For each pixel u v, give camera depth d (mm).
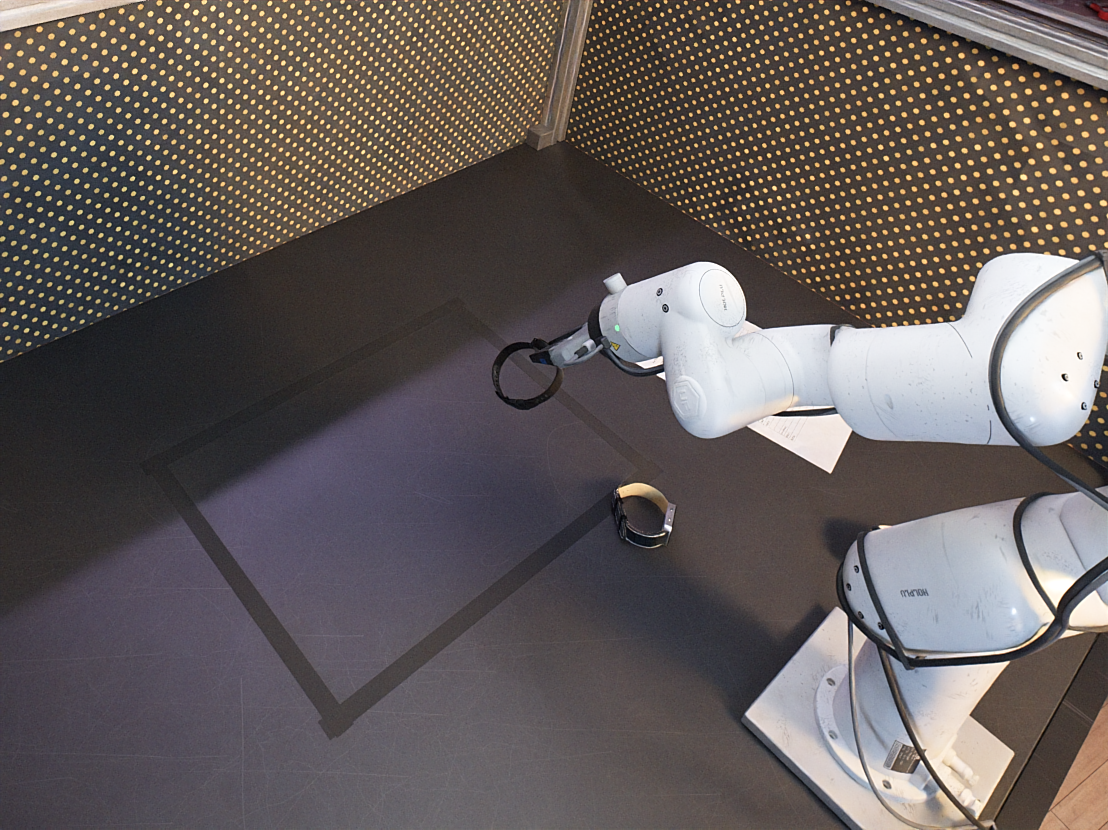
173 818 855
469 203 1721
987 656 697
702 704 979
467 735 935
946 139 1349
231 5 1292
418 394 1315
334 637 1009
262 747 911
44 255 1274
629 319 915
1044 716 996
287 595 1046
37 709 925
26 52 1127
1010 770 947
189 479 1166
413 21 1545
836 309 1544
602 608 1062
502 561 1103
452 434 1259
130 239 1359
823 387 851
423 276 1534
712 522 1172
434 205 1707
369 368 1350
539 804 888
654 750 937
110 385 1285
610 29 1772
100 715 924
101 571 1053
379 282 1512
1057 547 686
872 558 790
